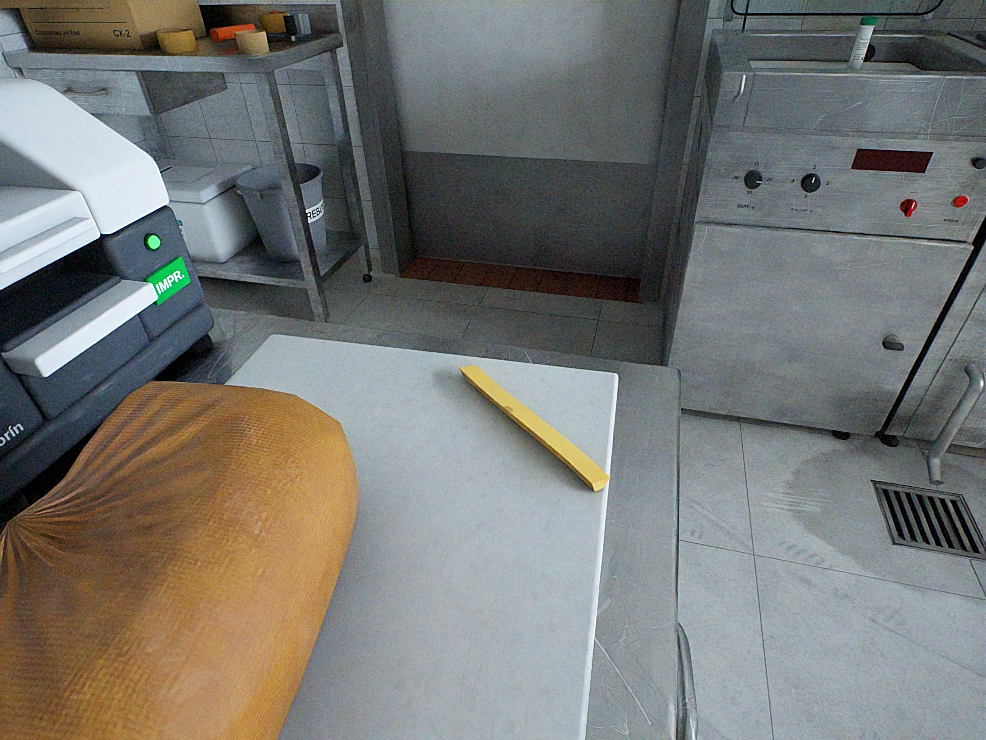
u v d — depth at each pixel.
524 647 0.231
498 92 2.016
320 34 1.847
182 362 0.421
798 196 1.204
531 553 0.266
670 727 0.221
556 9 1.824
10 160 0.325
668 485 0.316
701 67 1.672
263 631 0.177
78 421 0.341
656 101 1.903
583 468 0.298
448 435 0.330
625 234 2.196
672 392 0.379
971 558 1.268
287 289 2.326
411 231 2.431
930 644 1.120
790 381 1.440
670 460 0.331
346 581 0.257
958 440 1.437
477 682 0.221
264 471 0.208
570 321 2.080
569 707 0.213
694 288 1.362
